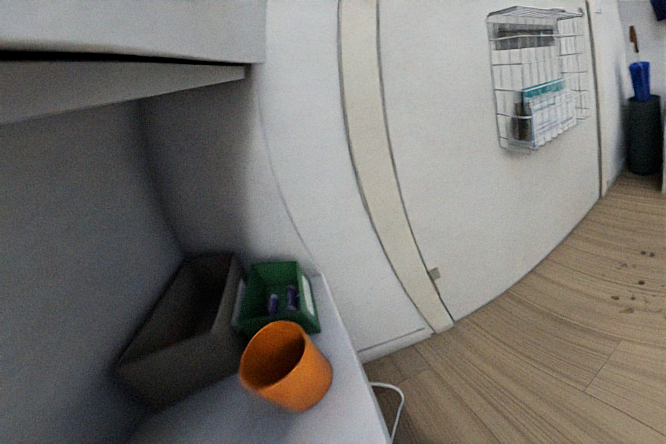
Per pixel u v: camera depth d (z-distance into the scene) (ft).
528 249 1.902
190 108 0.275
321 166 0.908
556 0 2.919
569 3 3.162
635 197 2.993
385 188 1.115
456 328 0.931
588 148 3.062
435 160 1.452
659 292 1.072
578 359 0.503
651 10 4.354
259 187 0.452
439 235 1.304
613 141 3.789
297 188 0.754
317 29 1.050
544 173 2.281
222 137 0.385
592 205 3.040
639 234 2.130
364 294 0.698
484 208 1.651
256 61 0.520
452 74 1.689
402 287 0.925
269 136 0.728
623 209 2.768
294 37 0.944
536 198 2.128
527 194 2.043
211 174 0.266
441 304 1.015
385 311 0.709
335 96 1.071
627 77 4.659
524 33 2.614
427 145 1.435
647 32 4.405
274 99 0.802
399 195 1.199
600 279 1.538
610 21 4.302
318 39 1.048
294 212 0.676
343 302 0.544
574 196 2.660
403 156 1.294
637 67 3.771
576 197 2.693
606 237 2.247
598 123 3.356
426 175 1.375
